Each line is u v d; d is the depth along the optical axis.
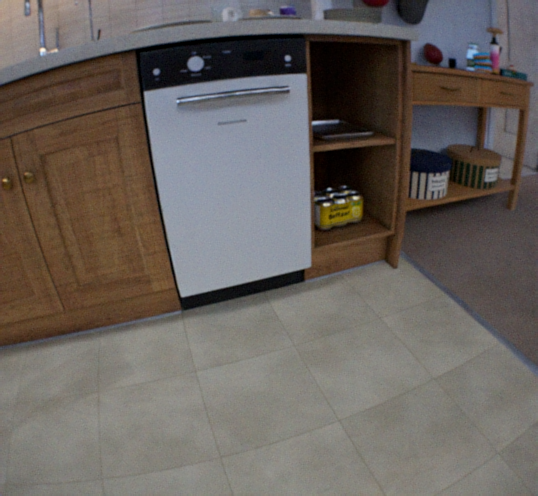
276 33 0.858
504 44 2.435
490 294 1.226
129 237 1.019
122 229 0.998
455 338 1.055
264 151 1.024
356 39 0.976
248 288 1.322
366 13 0.946
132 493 0.664
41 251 0.931
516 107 1.541
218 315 1.247
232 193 1.050
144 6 1.167
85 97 0.803
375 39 0.993
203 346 1.115
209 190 1.023
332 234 1.354
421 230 1.702
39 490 0.622
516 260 1.408
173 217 1.023
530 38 2.144
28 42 1.054
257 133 0.993
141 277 1.083
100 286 1.048
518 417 0.748
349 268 1.429
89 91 0.800
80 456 0.738
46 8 1.015
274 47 0.888
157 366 1.040
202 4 1.240
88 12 1.096
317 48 1.470
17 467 0.666
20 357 1.043
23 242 0.898
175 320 1.230
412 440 0.764
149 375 1.007
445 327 1.106
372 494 0.652
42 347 1.096
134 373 1.012
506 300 1.183
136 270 1.075
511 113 2.666
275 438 0.814
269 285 1.347
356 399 0.902
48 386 0.941
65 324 1.128
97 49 0.721
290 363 1.037
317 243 1.301
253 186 1.062
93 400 0.910
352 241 1.315
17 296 0.963
